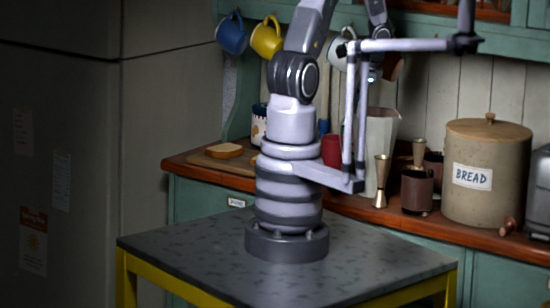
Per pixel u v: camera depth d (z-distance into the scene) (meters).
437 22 2.980
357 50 2.284
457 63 3.246
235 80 3.724
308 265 2.501
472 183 2.814
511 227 2.804
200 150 3.415
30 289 3.504
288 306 2.268
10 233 3.519
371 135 2.972
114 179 3.276
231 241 2.628
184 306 3.357
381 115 3.081
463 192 2.833
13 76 3.415
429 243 2.869
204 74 3.607
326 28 2.543
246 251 2.567
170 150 3.499
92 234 3.322
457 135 2.828
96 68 3.222
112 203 3.282
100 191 3.280
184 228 2.701
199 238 2.637
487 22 2.909
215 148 3.294
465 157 2.816
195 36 3.537
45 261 3.447
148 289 3.492
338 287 2.382
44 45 3.326
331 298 2.321
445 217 2.895
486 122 2.912
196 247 2.577
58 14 3.275
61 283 3.423
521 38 2.856
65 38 3.273
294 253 2.496
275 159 2.500
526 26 2.848
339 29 3.149
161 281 2.492
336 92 3.486
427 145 3.337
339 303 2.308
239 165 3.195
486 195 2.807
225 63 3.738
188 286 2.418
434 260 2.574
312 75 2.498
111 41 3.186
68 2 3.247
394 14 3.047
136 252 2.551
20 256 3.507
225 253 2.548
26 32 3.358
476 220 2.825
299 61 2.472
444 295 2.582
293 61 2.483
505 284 2.767
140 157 3.371
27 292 3.513
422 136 3.342
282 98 2.500
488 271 2.787
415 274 2.480
